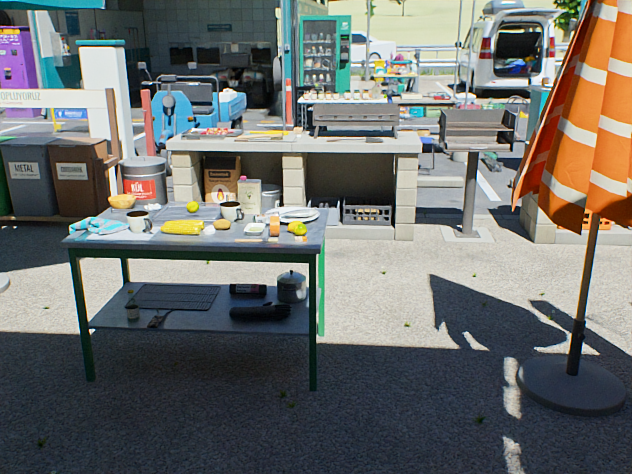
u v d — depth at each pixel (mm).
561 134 2493
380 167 5351
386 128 10677
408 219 5012
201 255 2819
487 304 3884
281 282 3211
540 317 3737
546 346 3401
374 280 4292
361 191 5438
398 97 8610
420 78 19864
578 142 2419
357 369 3181
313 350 2917
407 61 13969
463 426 2729
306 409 2853
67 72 12645
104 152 5476
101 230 2908
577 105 2429
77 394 2990
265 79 14078
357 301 3965
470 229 5158
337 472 2453
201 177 5394
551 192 2504
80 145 5185
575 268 4480
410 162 4859
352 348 3387
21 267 4581
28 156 5268
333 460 2520
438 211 5879
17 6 4541
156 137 7498
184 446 2612
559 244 4969
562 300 3964
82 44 5668
